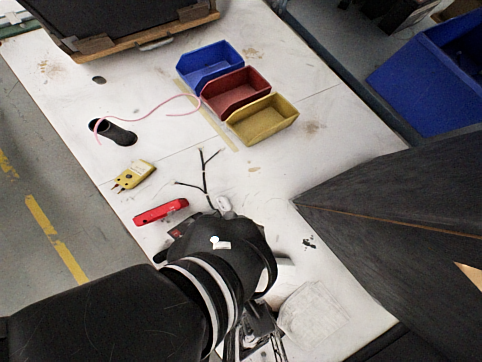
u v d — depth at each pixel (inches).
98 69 19.72
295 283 16.79
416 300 9.06
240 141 19.10
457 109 15.65
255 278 4.75
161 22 18.05
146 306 2.66
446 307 7.16
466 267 5.16
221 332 3.19
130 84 19.60
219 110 19.42
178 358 2.25
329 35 21.43
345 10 22.29
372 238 8.38
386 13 22.40
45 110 18.51
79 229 45.25
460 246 4.60
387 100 19.93
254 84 19.38
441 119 17.07
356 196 9.33
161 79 19.93
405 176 8.83
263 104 18.52
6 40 19.68
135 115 18.97
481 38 20.42
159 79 19.92
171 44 20.84
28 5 13.01
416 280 7.67
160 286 3.10
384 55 21.35
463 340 7.87
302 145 19.43
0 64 52.29
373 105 21.01
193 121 19.22
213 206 17.54
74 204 46.29
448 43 21.60
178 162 18.29
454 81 14.63
